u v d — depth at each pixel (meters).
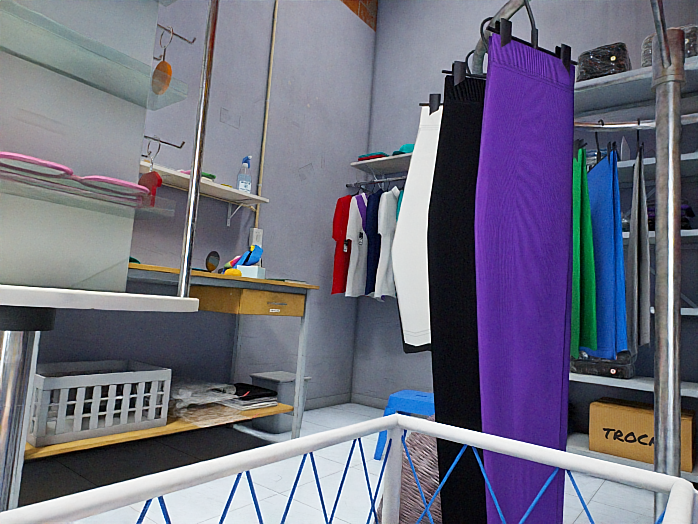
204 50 0.533
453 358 0.747
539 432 0.655
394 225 3.050
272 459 0.351
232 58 2.738
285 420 2.617
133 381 1.762
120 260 0.498
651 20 2.664
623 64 2.380
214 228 2.633
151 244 2.337
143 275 1.706
